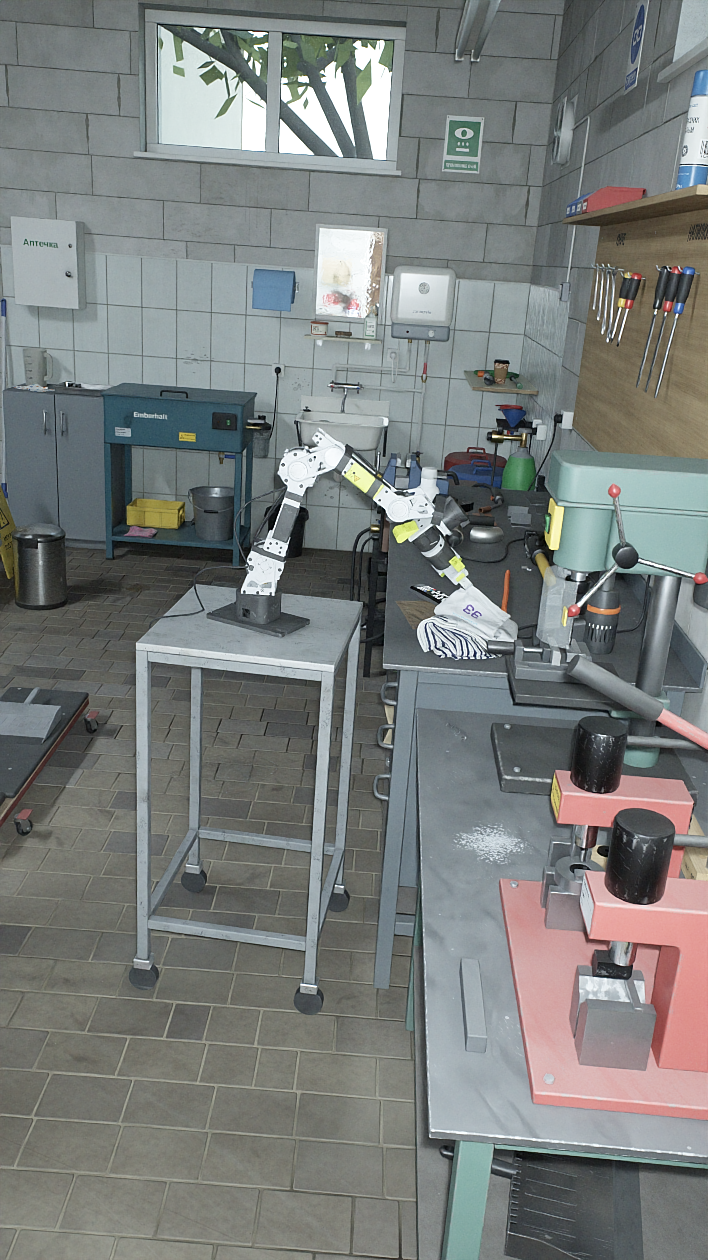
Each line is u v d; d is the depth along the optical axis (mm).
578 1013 1281
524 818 1835
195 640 2269
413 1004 2438
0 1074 2263
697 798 1905
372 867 3109
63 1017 2436
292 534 6135
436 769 1989
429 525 2295
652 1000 1297
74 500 5964
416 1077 2002
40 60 5600
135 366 6110
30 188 5812
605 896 1196
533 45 5474
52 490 5949
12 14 5534
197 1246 1911
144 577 5651
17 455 5890
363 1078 2317
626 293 3054
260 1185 2039
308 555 6274
